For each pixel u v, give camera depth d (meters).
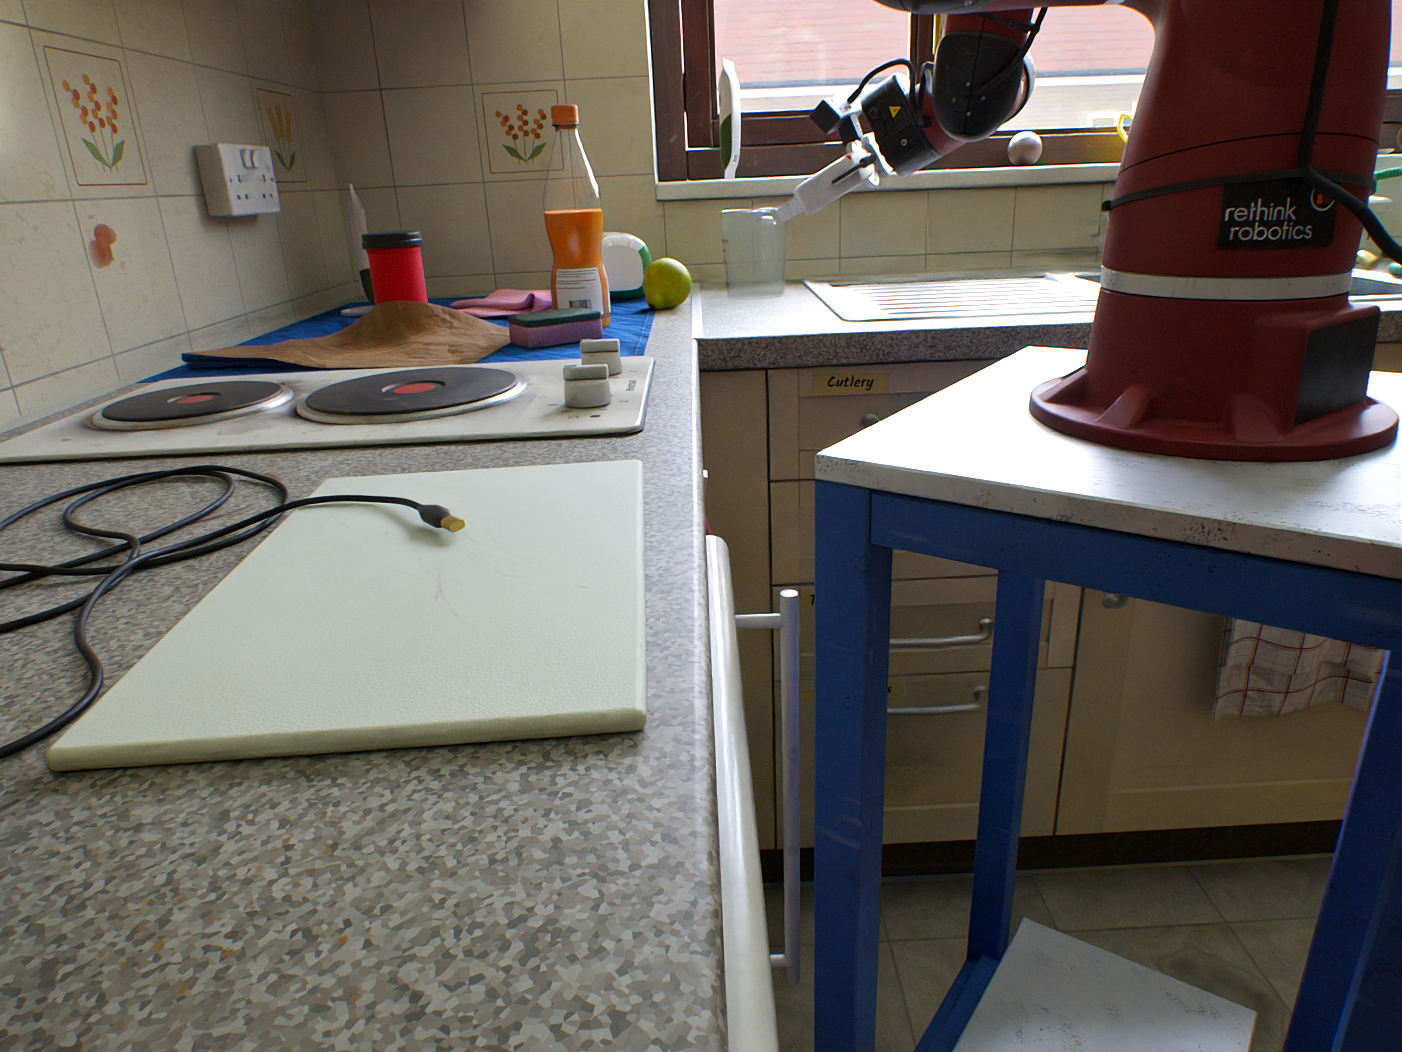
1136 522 0.441
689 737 0.306
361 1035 0.202
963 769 1.306
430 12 1.462
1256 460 0.489
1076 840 1.424
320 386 0.864
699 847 0.256
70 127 0.880
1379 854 0.750
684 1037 0.198
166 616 0.412
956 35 0.868
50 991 0.216
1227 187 0.482
